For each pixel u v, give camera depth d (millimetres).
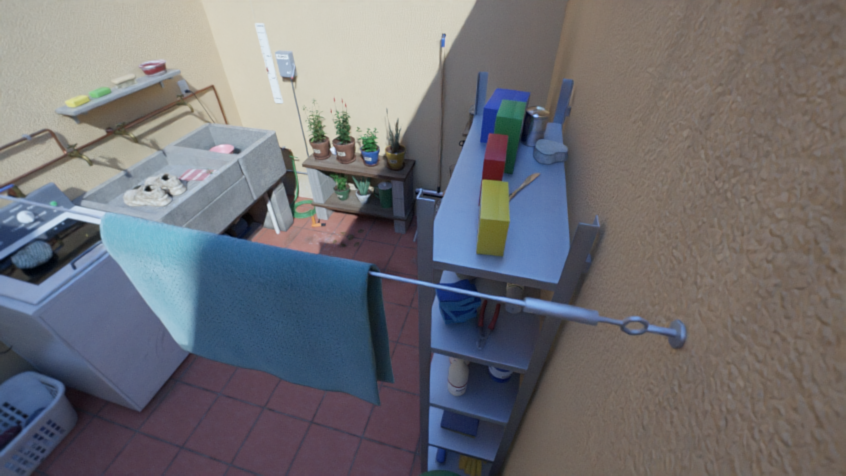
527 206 936
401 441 1906
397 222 3146
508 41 2312
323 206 3227
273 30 2659
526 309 360
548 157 1088
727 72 329
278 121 3157
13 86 1718
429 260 781
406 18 2381
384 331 501
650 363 384
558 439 696
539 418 910
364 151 2922
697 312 315
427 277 817
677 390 324
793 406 203
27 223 1781
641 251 460
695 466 280
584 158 908
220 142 2927
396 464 1822
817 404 188
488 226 745
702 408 284
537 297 1137
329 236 3183
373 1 2367
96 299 1654
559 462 661
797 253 219
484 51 2386
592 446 510
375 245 3095
